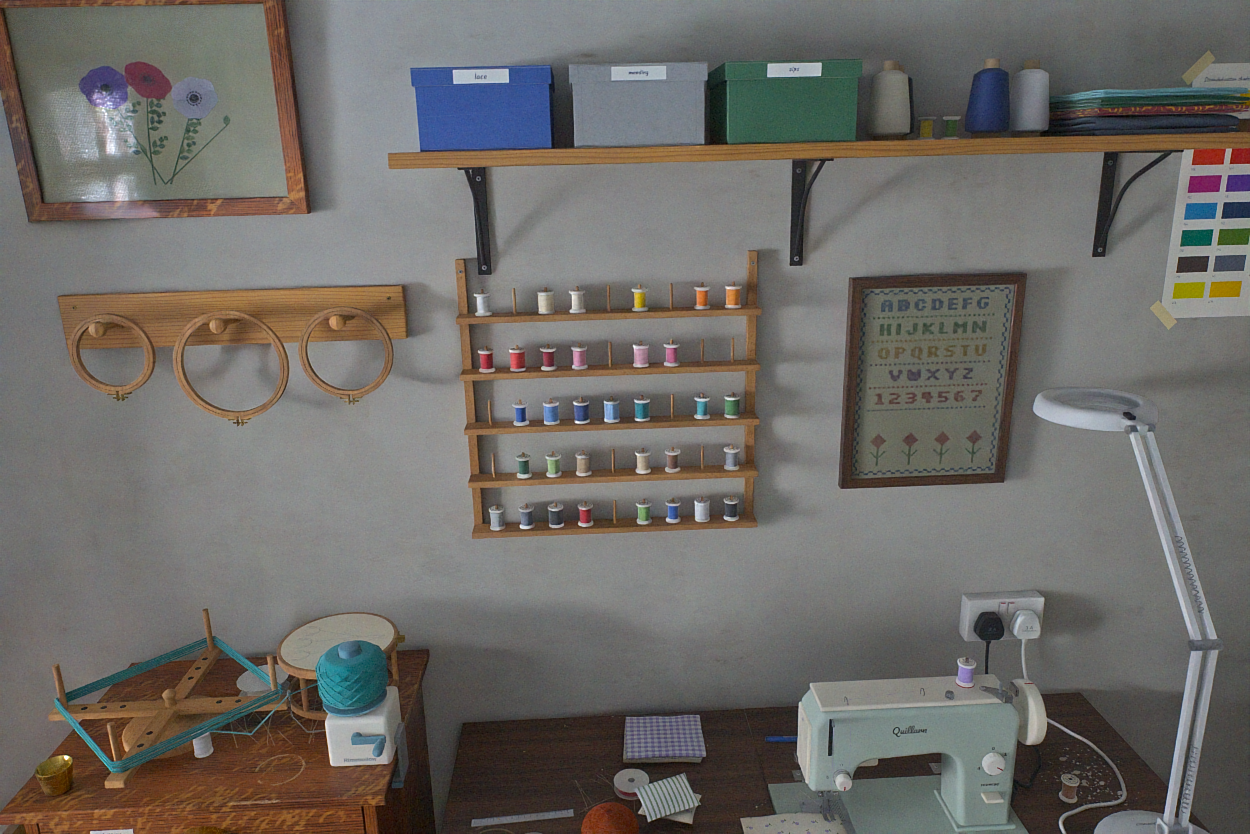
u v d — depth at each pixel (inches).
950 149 50.43
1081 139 50.63
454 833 56.52
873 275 60.92
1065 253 61.15
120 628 65.31
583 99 49.11
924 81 57.66
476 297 60.04
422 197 58.12
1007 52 57.43
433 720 68.62
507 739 65.52
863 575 67.03
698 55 56.58
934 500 65.65
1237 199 60.66
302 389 61.17
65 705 56.18
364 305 59.12
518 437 62.83
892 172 59.12
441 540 64.65
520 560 65.37
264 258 58.69
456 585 65.66
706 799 58.95
